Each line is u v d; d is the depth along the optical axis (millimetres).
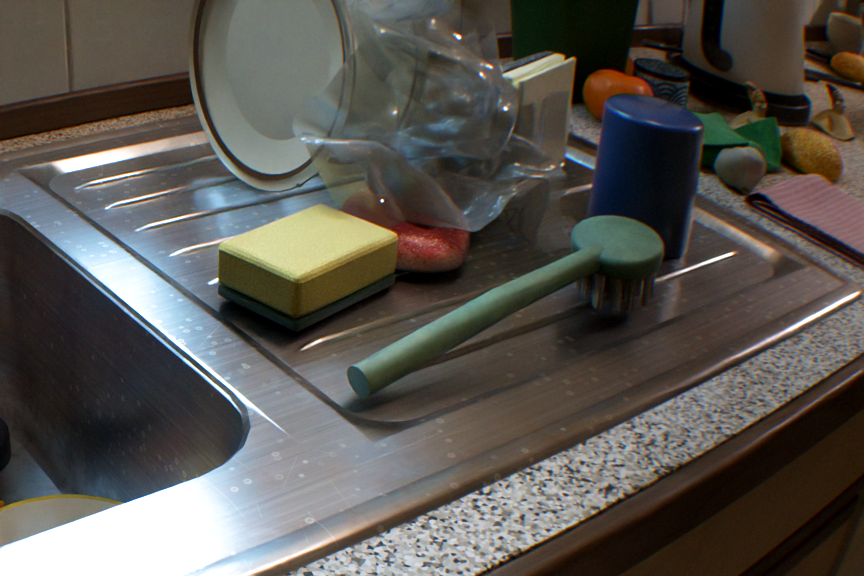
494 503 446
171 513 450
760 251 655
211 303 613
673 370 520
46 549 436
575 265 555
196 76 784
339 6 631
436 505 445
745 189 731
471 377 536
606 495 444
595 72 858
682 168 608
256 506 451
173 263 658
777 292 594
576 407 498
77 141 831
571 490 449
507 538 426
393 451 477
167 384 579
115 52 868
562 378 520
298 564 421
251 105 749
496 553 419
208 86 781
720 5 844
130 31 863
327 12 649
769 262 644
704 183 755
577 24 856
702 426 482
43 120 857
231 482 465
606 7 858
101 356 647
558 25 861
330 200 732
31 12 817
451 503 448
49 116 858
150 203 739
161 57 889
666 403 500
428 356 521
